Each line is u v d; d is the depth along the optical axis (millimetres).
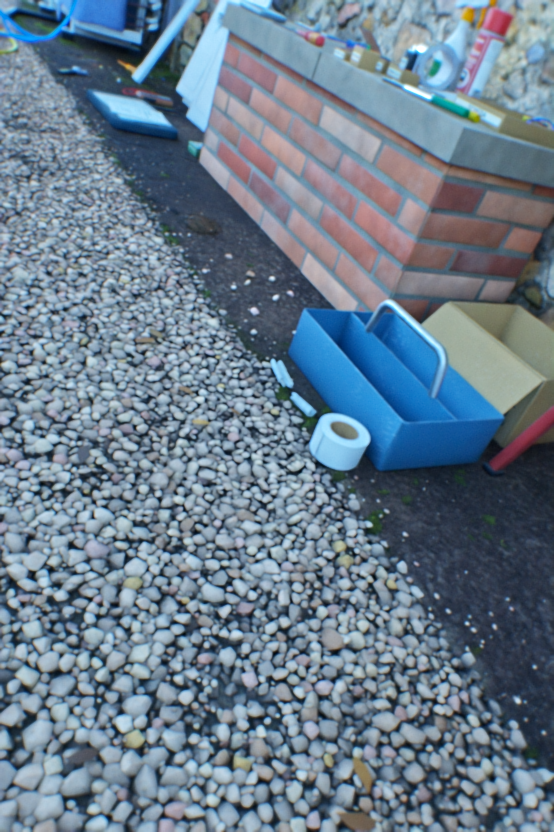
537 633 928
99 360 1153
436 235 1402
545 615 964
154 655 720
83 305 1296
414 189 1385
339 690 752
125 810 585
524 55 1622
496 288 1594
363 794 671
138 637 726
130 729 648
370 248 1515
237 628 786
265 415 1164
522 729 791
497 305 1504
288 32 1765
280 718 717
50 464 906
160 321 1322
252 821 611
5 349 1098
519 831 690
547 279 1589
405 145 1401
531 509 1182
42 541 801
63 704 643
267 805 629
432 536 1034
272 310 1530
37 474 890
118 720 649
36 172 1782
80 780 593
